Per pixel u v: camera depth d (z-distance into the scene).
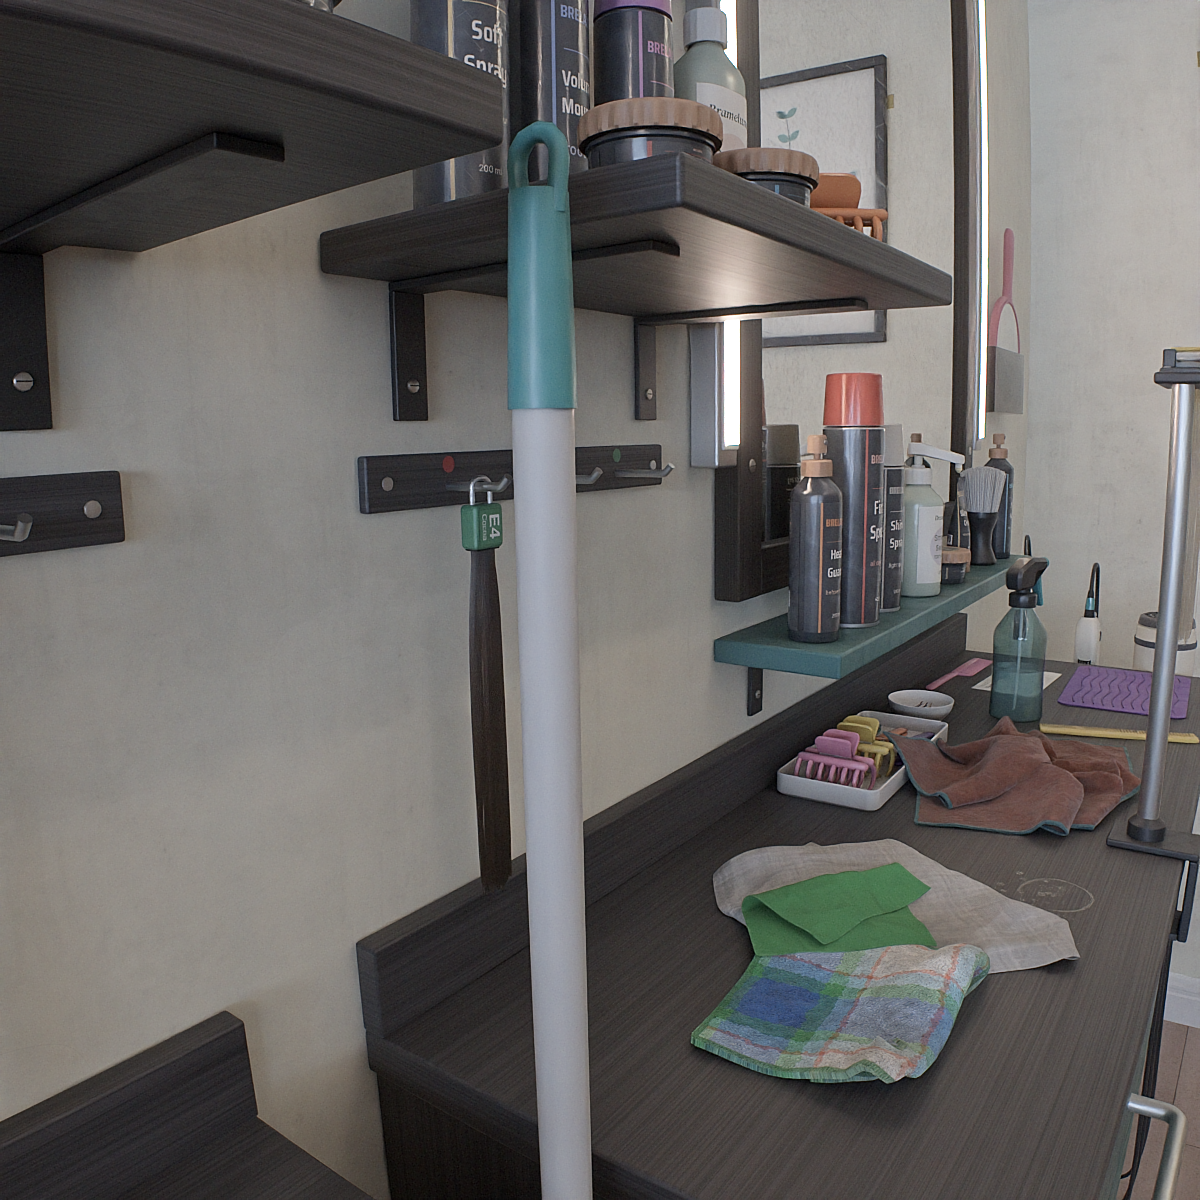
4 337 0.359
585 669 0.715
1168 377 0.709
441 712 0.596
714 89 0.625
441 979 0.587
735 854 0.798
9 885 0.385
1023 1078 0.497
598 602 0.721
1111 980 0.585
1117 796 0.854
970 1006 0.569
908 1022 0.532
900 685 1.259
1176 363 0.765
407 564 0.562
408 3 0.515
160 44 0.189
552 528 0.346
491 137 0.273
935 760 0.977
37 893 0.396
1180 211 1.615
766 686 0.969
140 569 0.426
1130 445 1.738
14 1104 0.389
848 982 0.590
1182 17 1.543
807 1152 0.452
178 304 0.427
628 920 0.691
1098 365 1.749
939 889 0.698
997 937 0.634
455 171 0.448
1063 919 0.649
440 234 0.433
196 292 0.434
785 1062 0.515
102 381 0.402
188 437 0.440
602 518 0.715
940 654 1.401
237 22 0.202
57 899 0.404
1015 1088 0.489
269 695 0.491
